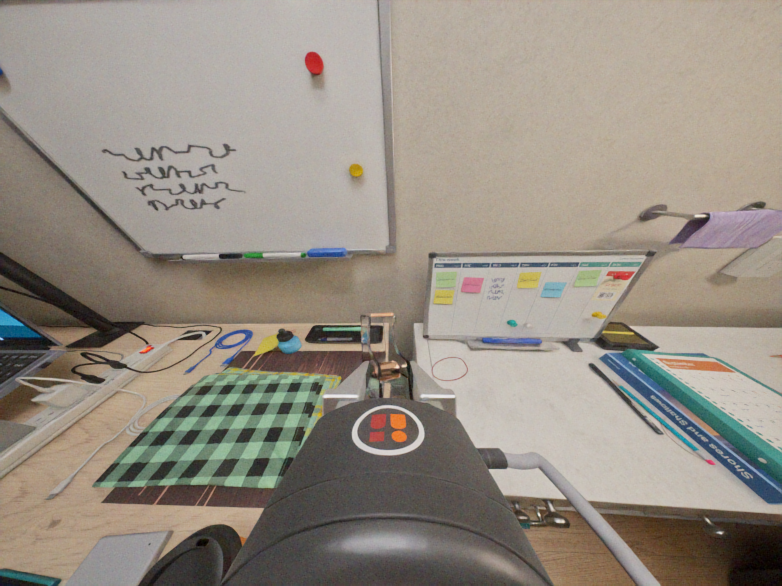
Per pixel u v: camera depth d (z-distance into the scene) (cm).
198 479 27.0
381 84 27.3
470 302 45.0
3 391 34.2
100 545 22.9
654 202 37.9
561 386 39.6
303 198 37.7
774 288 51.6
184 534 24.2
